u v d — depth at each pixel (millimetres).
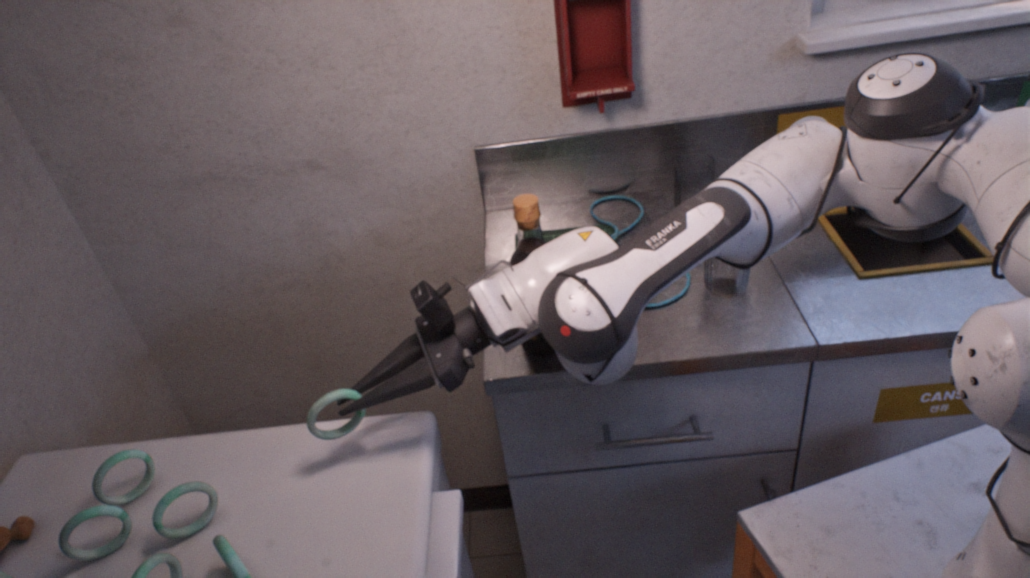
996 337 546
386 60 1234
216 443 991
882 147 754
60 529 909
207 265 1477
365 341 1601
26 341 1248
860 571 808
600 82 1184
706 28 1209
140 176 1358
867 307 1033
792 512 877
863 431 1102
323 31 1204
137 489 932
